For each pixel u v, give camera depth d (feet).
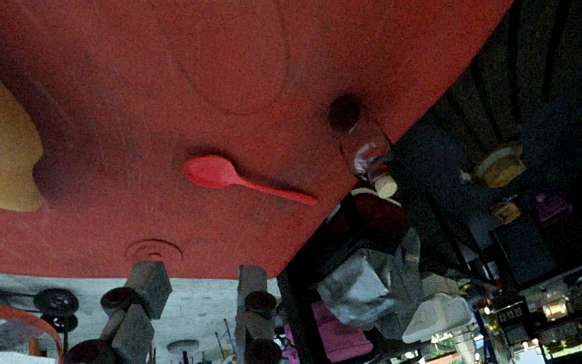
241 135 0.511
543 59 1.734
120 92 0.356
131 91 0.358
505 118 2.165
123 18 0.305
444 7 0.377
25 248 0.563
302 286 1.770
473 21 0.405
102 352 0.177
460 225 4.629
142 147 0.443
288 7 0.326
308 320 1.698
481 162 2.966
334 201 0.891
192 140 0.475
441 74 0.472
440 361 28.539
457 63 0.458
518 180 3.587
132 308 0.220
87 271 0.728
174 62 0.342
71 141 0.395
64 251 0.611
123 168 0.468
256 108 0.456
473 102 1.918
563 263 5.022
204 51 0.340
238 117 0.463
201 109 0.417
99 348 0.178
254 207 0.786
